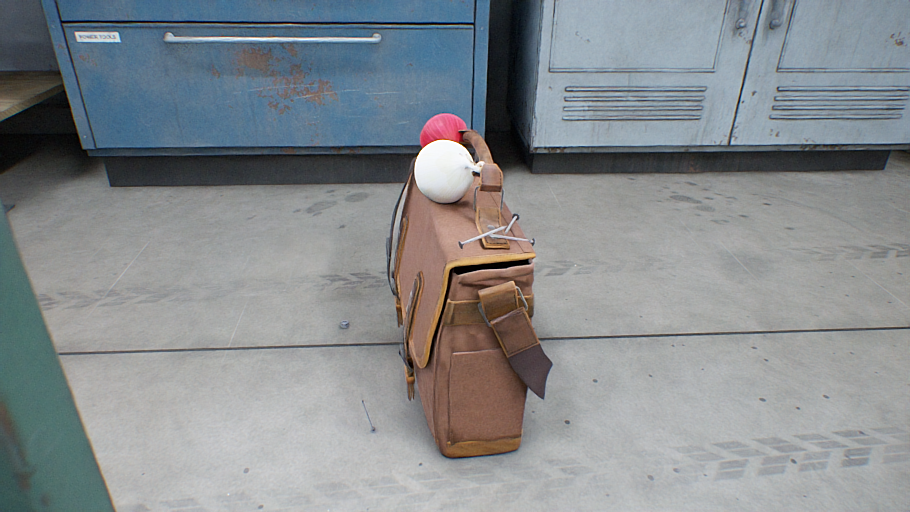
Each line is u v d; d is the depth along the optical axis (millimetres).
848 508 792
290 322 1142
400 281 980
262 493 799
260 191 1695
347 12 1486
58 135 2108
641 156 1840
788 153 1869
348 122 1615
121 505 779
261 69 1535
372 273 1306
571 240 1458
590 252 1405
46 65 2037
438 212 813
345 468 838
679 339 1112
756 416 939
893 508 793
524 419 926
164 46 1494
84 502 191
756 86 1700
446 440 833
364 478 823
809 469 848
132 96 1545
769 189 1764
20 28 1978
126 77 1522
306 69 1543
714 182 1806
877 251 1431
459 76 1578
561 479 826
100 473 202
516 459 856
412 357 926
